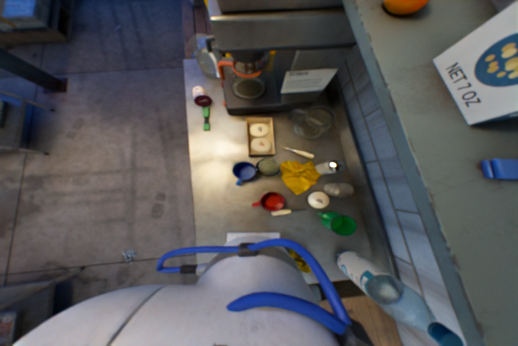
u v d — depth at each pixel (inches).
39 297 41.43
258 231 22.35
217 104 26.58
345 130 23.71
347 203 23.45
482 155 7.15
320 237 22.34
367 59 8.78
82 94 64.61
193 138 25.18
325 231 22.53
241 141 25.23
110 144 60.24
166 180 57.70
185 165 59.06
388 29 8.65
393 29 8.66
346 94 23.39
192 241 53.43
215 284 2.82
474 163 7.06
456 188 6.80
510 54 5.94
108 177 57.52
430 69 8.13
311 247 22.04
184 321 1.99
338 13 11.36
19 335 39.24
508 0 8.79
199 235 22.08
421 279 16.24
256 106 23.75
